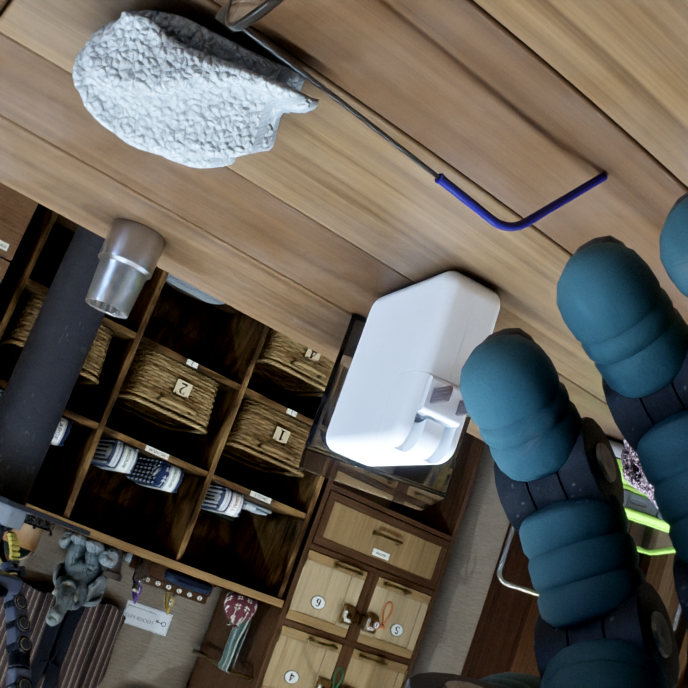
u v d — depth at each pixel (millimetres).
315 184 368
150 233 483
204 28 276
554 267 365
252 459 3130
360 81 288
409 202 356
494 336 114
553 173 300
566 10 223
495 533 3170
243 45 289
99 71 272
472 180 324
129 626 2965
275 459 3097
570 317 105
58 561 2849
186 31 276
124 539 2954
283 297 517
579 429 109
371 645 2986
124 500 2962
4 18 319
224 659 2833
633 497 547
